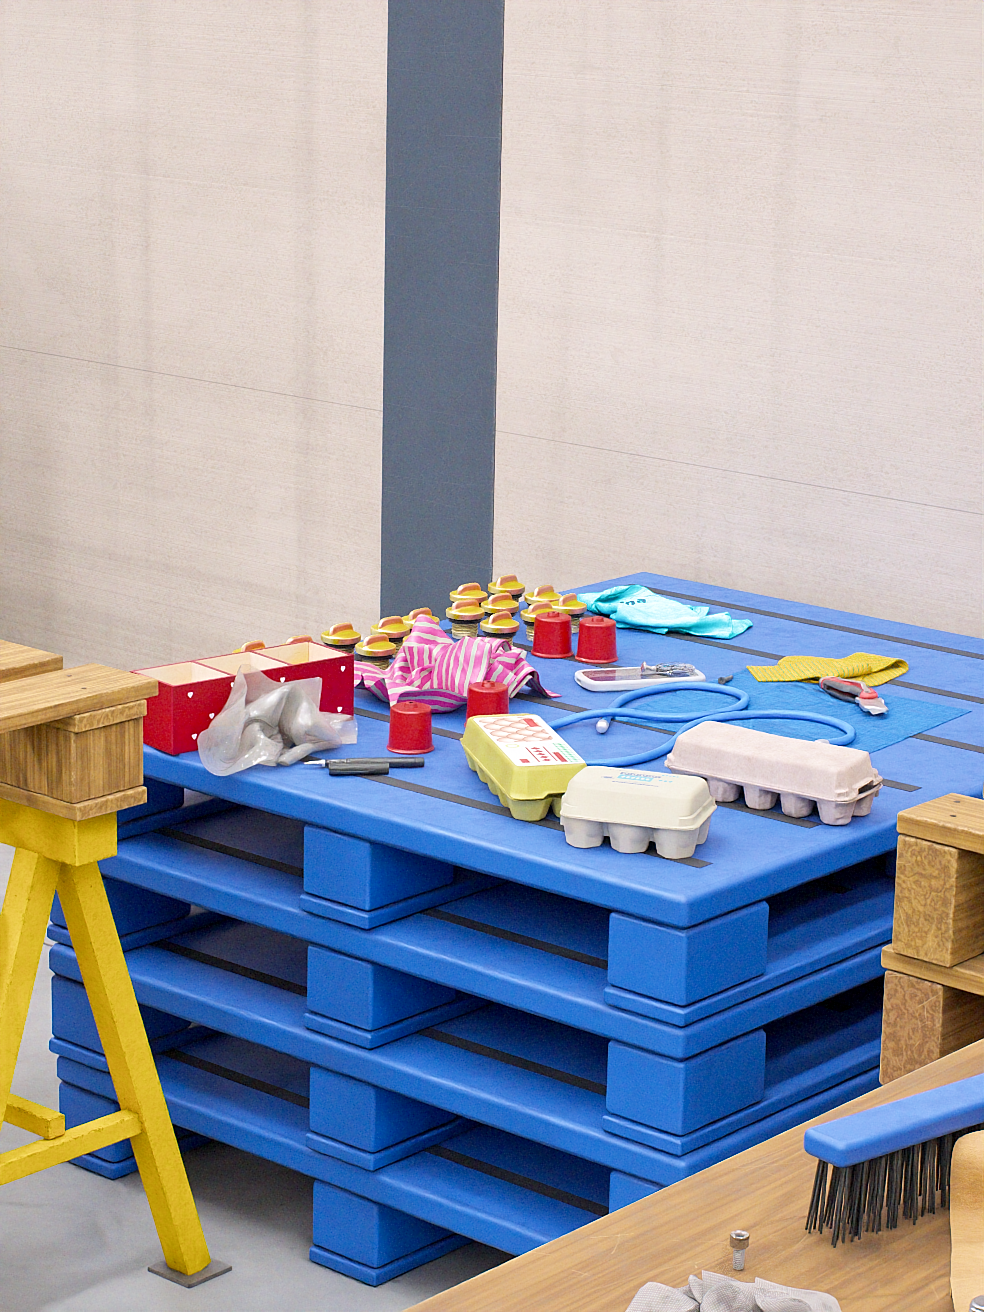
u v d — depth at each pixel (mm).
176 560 5556
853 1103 2050
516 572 5042
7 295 5733
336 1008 3675
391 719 3802
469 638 3972
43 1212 3898
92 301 5587
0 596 5887
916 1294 1777
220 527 5470
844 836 3517
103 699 3356
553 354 4917
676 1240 1841
